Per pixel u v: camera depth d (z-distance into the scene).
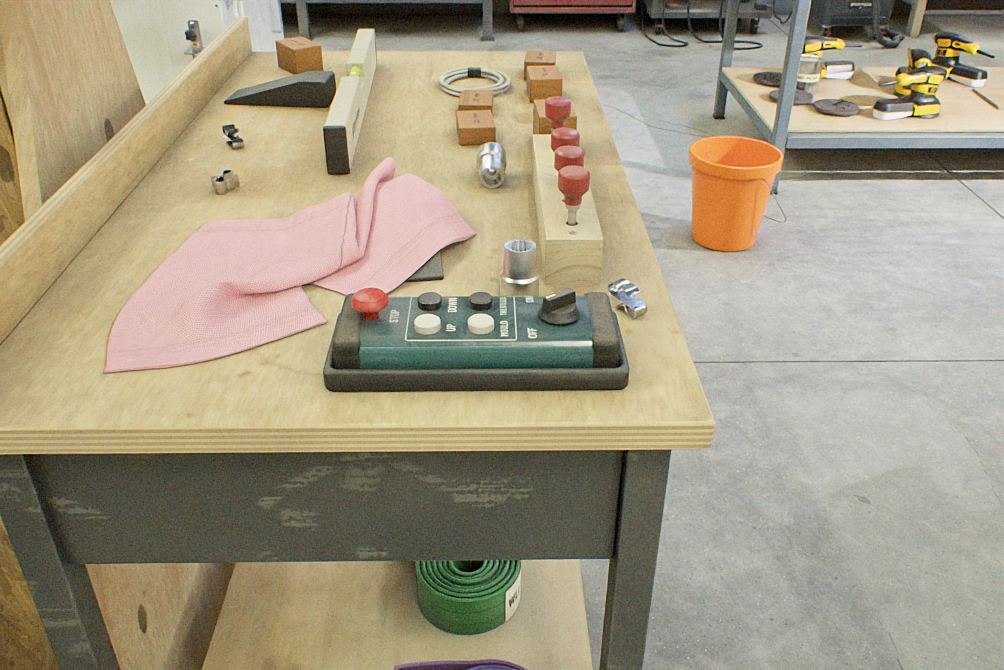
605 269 0.735
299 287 0.703
